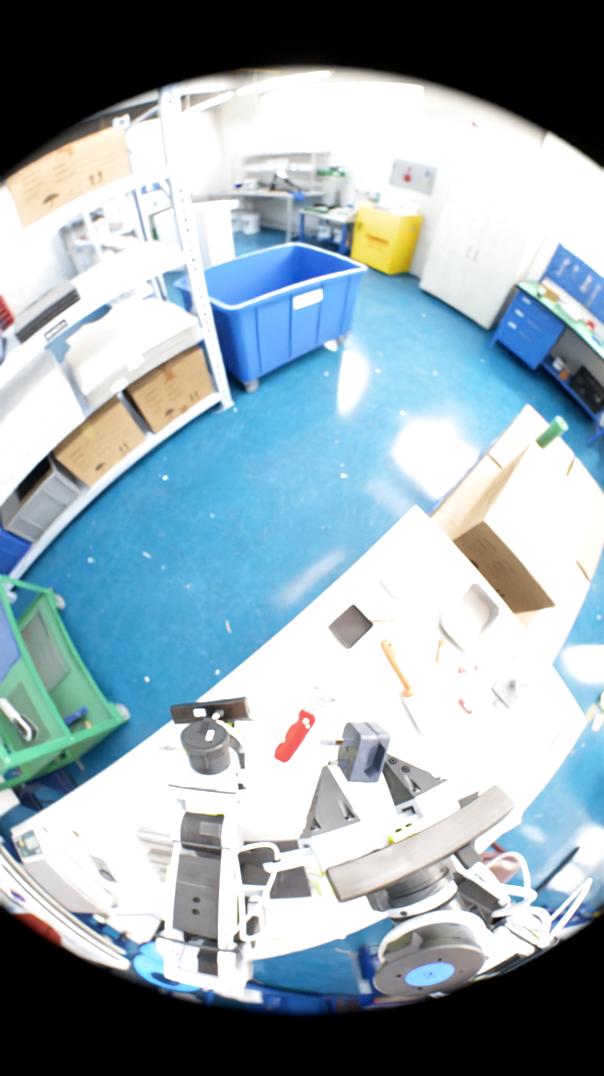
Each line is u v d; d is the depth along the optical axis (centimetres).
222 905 12.4
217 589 139.1
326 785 18.8
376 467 161.6
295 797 45.8
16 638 74.7
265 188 225.9
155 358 100.6
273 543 146.8
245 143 139.3
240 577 141.3
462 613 58.1
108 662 124.8
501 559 74.9
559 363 184.4
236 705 39.4
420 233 196.1
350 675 54.2
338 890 7.7
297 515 151.5
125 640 129.0
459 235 146.8
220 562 143.1
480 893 15.2
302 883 34.0
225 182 241.7
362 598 58.8
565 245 89.6
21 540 115.8
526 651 55.6
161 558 142.4
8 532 106.7
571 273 109.6
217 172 211.8
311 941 25.7
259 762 48.1
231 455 161.0
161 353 100.7
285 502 153.4
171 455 160.4
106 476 139.2
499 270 151.1
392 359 191.7
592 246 65.0
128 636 129.7
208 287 137.9
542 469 78.2
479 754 48.3
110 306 208.8
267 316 124.8
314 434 166.8
